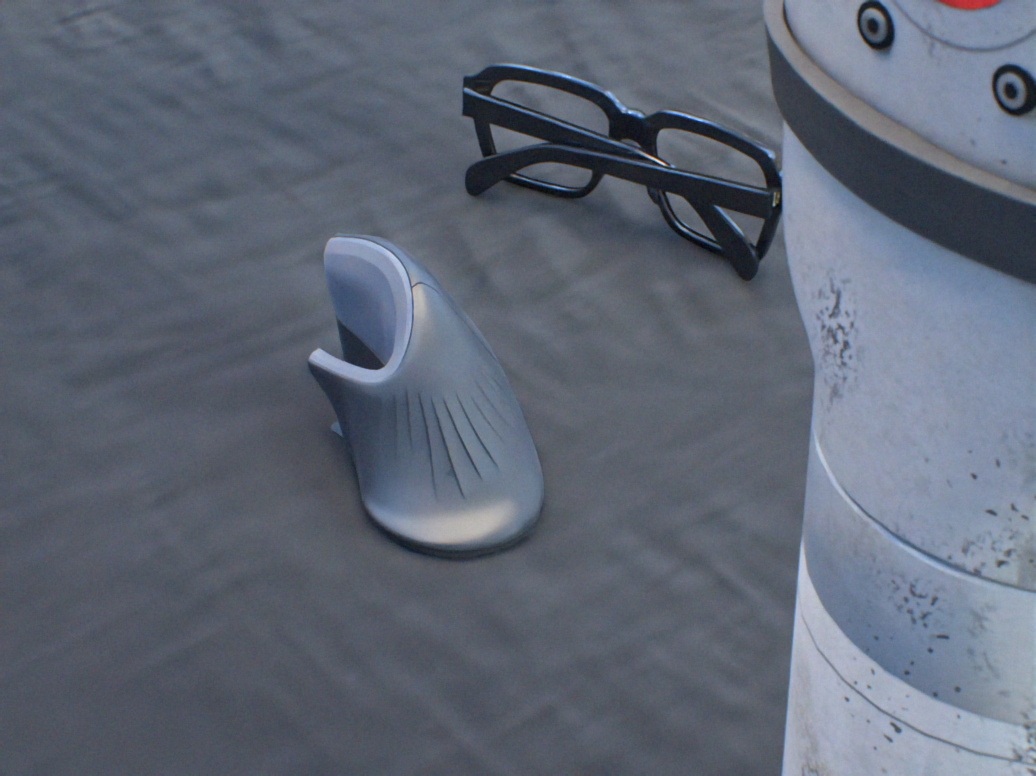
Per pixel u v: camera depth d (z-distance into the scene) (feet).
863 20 1.002
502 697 1.890
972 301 1.029
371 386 2.065
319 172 2.639
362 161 2.660
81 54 2.906
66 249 2.503
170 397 2.262
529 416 2.225
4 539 2.076
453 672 1.917
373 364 2.204
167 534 2.079
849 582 1.205
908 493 1.125
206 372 2.298
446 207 2.567
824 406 1.187
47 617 1.984
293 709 1.882
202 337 2.352
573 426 2.210
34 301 2.415
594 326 2.358
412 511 2.051
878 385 1.113
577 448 2.180
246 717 1.875
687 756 1.829
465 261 2.469
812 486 1.241
